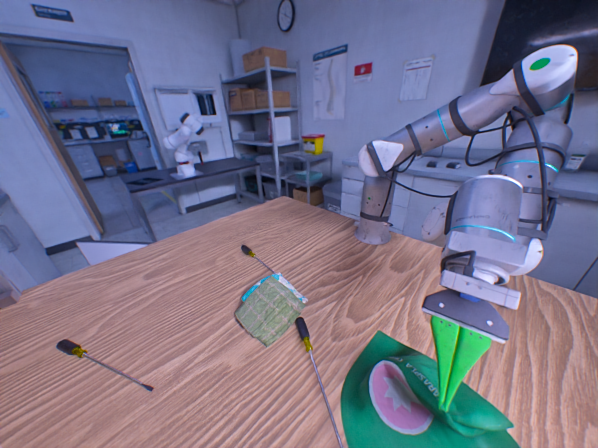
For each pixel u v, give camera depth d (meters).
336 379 0.462
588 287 1.079
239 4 2.872
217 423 0.406
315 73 2.386
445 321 0.357
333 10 2.015
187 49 2.716
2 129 1.975
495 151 1.522
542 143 0.455
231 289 0.721
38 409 0.441
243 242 0.987
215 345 0.546
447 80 1.594
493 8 1.320
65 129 5.542
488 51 1.396
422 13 1.567
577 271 1.088
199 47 2.795
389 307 0.623
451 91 1.599
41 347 0.566
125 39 2.326
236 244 0.975
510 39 1.266
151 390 0.450
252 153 3.502
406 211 1.635
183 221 3.074
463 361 0.328
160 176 2.377
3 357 0.546
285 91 2.601
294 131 2.942
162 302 0.685
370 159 0.728
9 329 0.622
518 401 0.412
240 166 2.637
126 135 6.387
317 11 2.130
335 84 2.257
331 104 2.373
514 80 0.480
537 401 0.411
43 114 2.725
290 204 1.373
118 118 6.171
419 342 0.526
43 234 2.359
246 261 0.856
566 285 1.134
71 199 2.415
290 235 1.022
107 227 3.026
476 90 0.548
